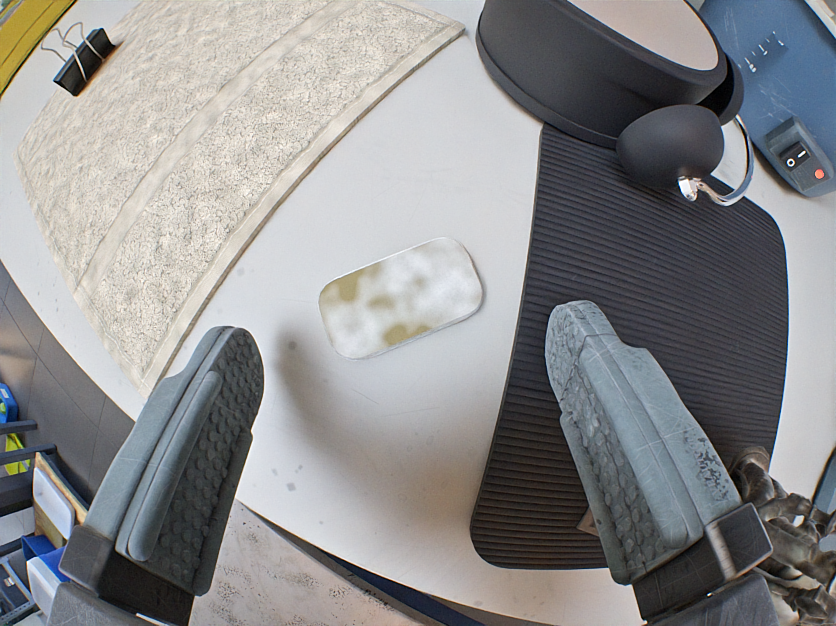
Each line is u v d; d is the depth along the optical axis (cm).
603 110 10.6
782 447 11.9
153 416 6.2
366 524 12.0
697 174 9.6
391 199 13.1
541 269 12.4
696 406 11.9
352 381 12.5
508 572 11.7
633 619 11.2
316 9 14.0
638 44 7.2
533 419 11.9
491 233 13.0
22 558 87.2
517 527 11.5
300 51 13.6
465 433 12.3
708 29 7.7
